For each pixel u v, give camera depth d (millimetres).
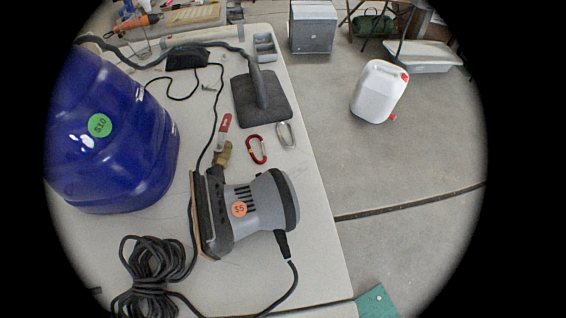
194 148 422
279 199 257
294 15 1646
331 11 1632
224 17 838
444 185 1089
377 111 1266
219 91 513
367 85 1188
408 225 984
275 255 299
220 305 264
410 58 1588
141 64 637
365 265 898
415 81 1638
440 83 1623
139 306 261
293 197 263
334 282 273
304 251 300
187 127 457
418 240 935
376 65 1149
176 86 548
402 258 897
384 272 872
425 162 1185
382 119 1300
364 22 1935
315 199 346
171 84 555
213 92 522
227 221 241
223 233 229
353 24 2023
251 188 276
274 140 422
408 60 1557
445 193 1065
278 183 266
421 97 1520
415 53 1637
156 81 570
